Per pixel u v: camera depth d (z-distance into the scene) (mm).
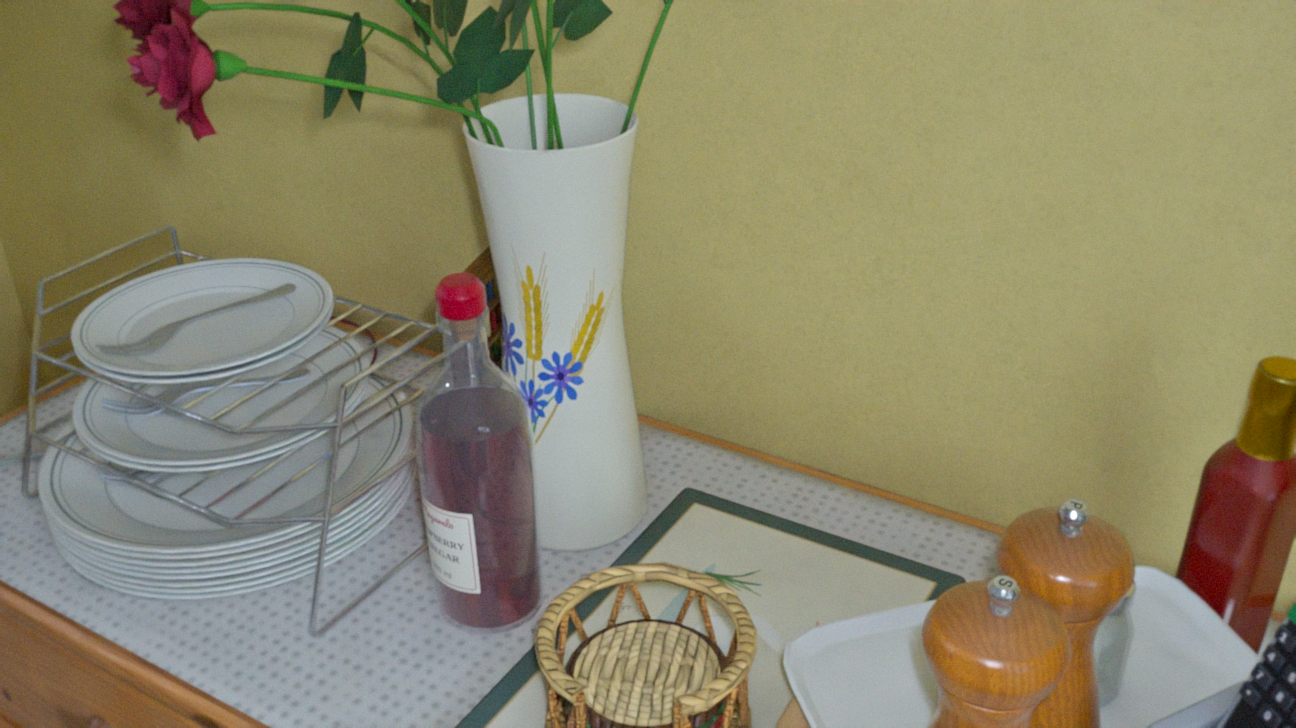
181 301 900
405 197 1126
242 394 896
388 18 1043
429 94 1057
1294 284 762
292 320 864
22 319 1576
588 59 958
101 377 827
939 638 507
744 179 933
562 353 810
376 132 1109
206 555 795
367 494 849
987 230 851
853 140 873
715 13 884
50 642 887
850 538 887
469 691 764
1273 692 569
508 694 747
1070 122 789
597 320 808
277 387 904
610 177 756
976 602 515
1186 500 863
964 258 869
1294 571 845
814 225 920
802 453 1021
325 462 906
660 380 1066
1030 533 557
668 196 976
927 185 859
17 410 1065
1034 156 811
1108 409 863
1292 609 565
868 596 818
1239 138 741
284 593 848
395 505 885
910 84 833
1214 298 791
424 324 887
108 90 1281
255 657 793
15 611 850
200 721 765
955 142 835
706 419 1059
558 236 762
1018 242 843
